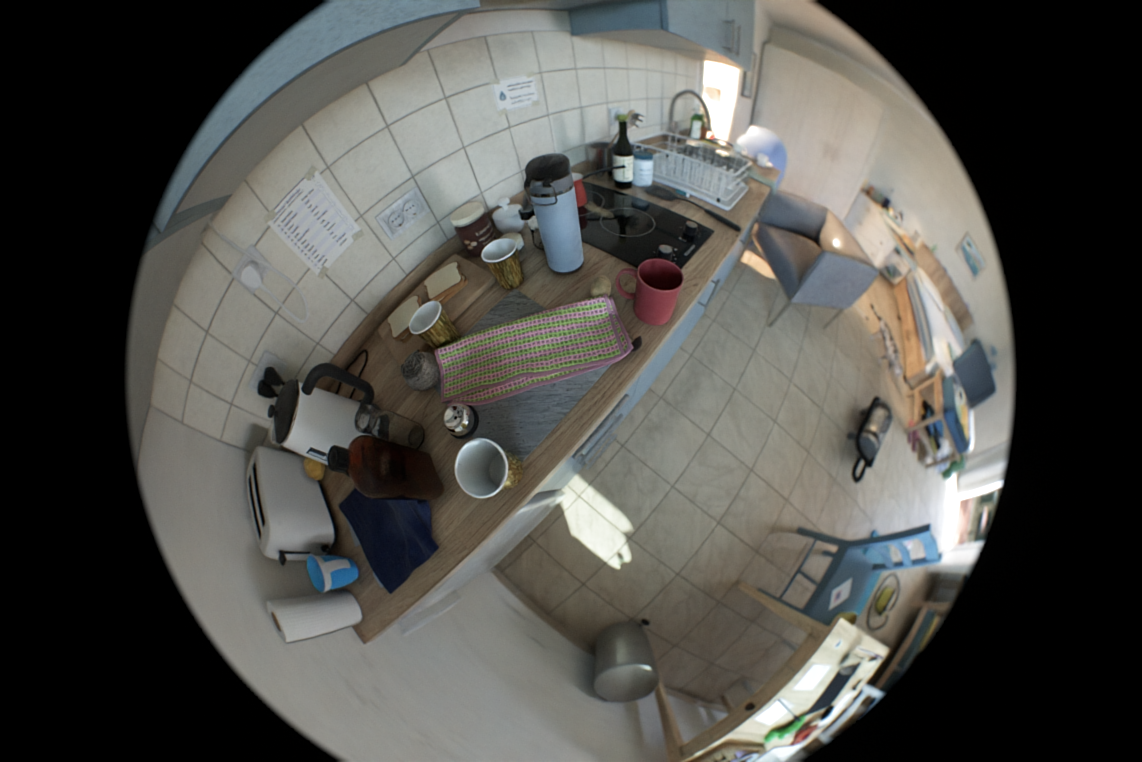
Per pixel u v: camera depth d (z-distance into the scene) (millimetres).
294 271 297
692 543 989
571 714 322
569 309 466
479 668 393
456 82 273
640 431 1257
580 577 995
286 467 313
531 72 347
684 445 1195
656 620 838
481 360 462
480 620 624
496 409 427
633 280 509
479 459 352
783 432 1119
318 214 276
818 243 1075
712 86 1059
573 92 470
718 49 241
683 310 465
